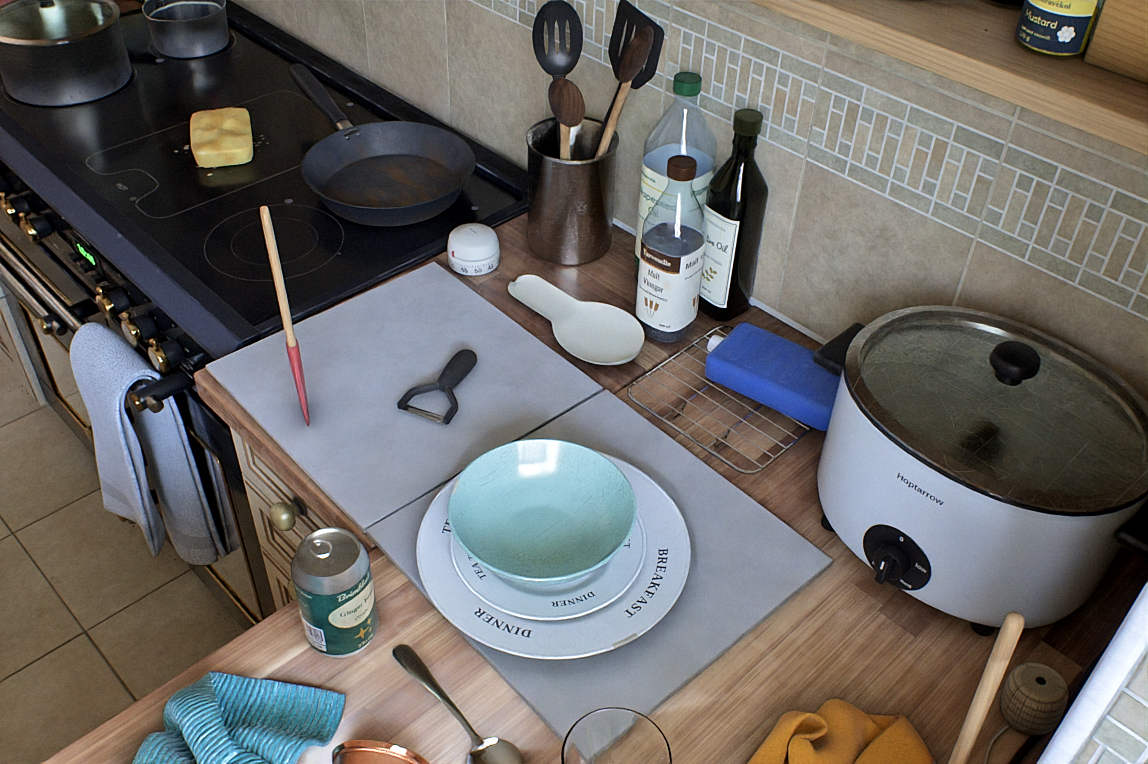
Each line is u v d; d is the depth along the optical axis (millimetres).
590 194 1370
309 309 1342
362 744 818
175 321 1361
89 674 1982
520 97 1555
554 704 928
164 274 1386
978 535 928
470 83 1628
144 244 1437
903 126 1112
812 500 1128
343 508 1091
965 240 1118
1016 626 654
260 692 930
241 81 1806
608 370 1277
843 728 876
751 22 1193
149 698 931
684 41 1277
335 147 1586
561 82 1224
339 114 1618
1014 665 981
